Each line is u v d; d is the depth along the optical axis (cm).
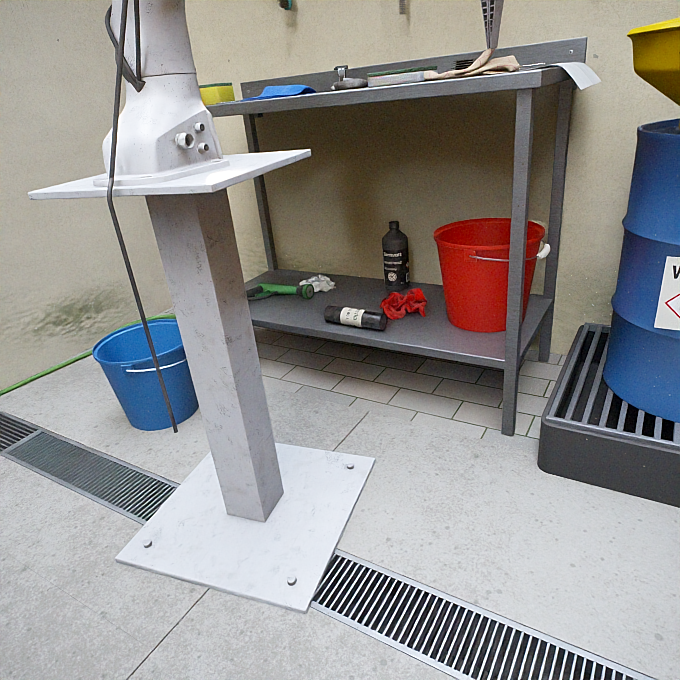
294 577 101.1
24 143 184.5
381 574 103.0
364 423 148.7
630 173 141.6
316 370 180.6
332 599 100.0
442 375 169.0
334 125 180.7
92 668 91.0
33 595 106.3
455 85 105.6
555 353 174.4
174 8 76.0
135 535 116.8
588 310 162.9
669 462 106.6
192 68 81.6
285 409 159.5
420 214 178.2
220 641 93.1
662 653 83.6
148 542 113.1
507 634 91.4
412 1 151.4
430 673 84.4
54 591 106.7
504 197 161.5
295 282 197.5
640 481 111.7
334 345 196.7
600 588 94.9
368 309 166.5
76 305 210.3
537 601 93.9
